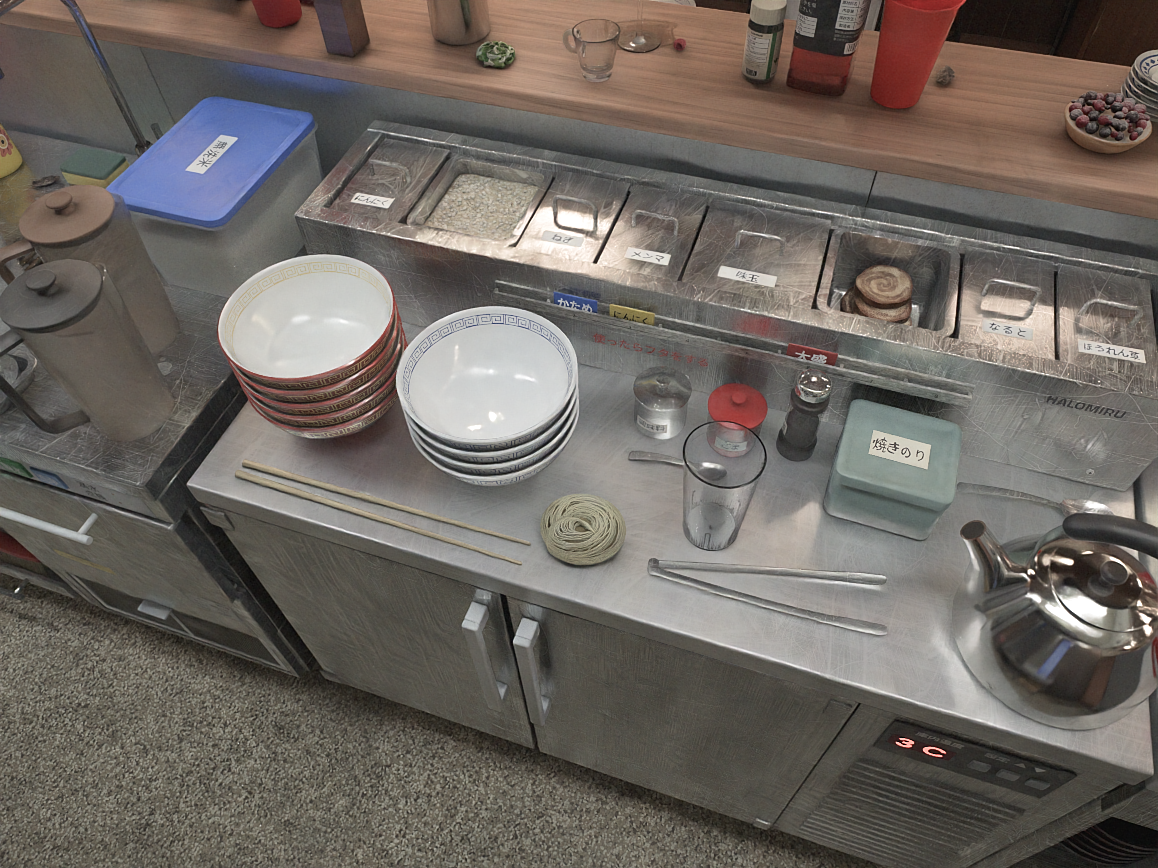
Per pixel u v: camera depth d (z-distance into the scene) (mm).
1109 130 972
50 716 1674
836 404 1044
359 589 1137
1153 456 941
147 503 1092
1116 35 2628
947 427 959
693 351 1054
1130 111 1012
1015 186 990
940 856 1228
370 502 1019
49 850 1522
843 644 894
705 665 956
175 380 1148
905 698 857
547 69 1147
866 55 1150
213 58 1240
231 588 1291
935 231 1050
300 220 1105
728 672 950
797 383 954
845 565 951
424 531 985
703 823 1524
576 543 934
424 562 983
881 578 922
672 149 1128
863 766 1041
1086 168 984
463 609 1068
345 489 1022
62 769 1610
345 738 1634
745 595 912
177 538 1140
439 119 1216
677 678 1013
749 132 1050
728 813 1400
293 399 939
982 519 983
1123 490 997
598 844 1507
